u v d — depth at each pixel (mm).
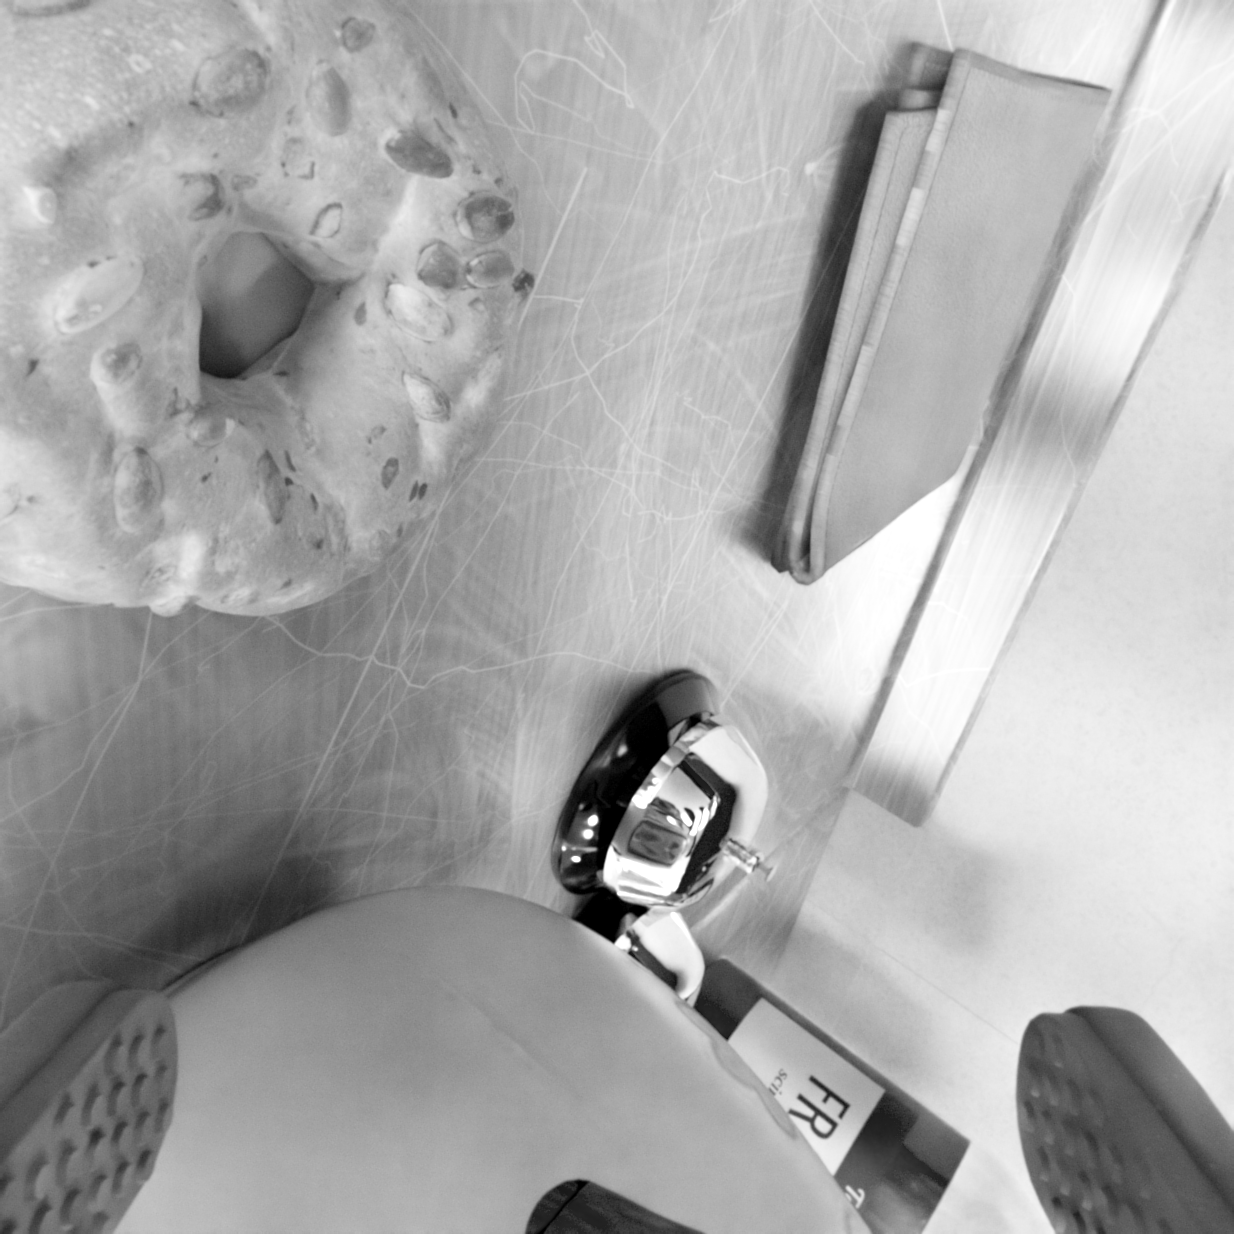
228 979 171
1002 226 344
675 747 310
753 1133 172
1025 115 312
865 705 556
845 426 312
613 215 199
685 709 323
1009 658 546
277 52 104
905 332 318
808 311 284
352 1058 153
